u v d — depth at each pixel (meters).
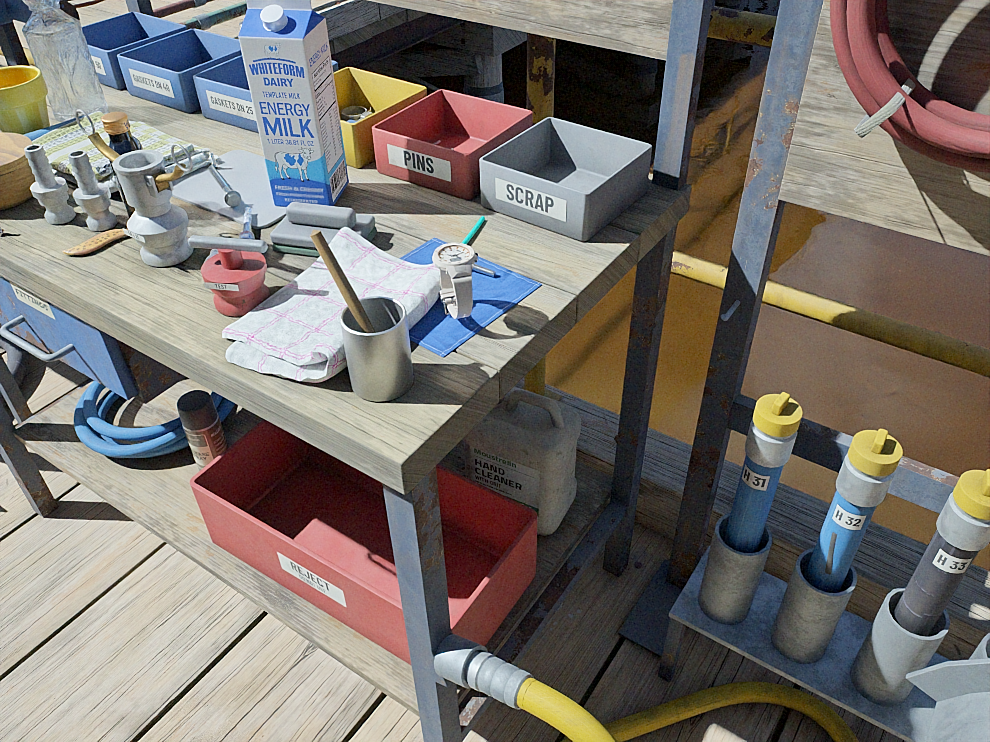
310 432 0.812
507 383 0.871
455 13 1.192
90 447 1.601
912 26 0.874
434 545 0.887
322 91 1.026
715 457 1.401
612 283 1.025
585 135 1.142
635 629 1.588
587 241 1.035
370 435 0.773
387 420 0.788
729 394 1.307
